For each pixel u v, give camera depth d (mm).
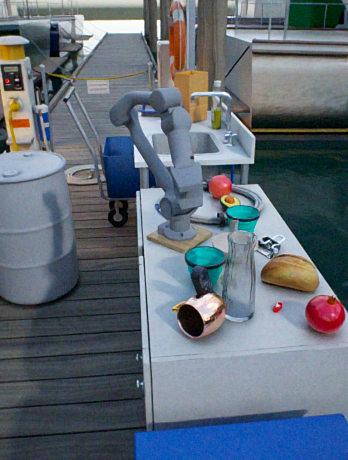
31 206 2183
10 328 2272
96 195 3840
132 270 2772
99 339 2203
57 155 2434
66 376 1982
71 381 1955
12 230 2206
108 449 1654
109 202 3449
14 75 3772
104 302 2477
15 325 2294
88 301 2484
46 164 2297
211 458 869
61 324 2304
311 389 1028
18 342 2178
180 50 3222
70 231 2437
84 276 2710
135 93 1358
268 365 979
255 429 929
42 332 2247
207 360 953
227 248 1333
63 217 2341
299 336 1012
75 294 2542
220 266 1145
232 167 2304
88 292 2560
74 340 2195
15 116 3934
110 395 1887
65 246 2406
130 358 2086
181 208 1253
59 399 1865
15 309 2415
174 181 1197
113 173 2992
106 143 3324
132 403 1849
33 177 2134
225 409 1026
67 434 1712
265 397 1023
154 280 1216
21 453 1634
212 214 1591
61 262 2406
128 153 3436
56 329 2268
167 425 1030
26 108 3914
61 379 1965
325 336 1011
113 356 2098
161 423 1025
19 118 3945
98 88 4224
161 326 1043
